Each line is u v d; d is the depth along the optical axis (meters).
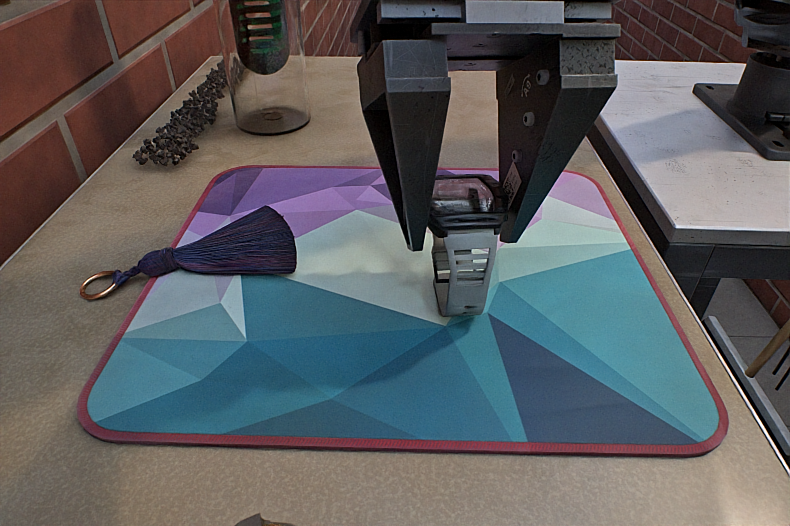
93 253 0.350
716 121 0.571
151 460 0.230
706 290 0.938
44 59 0.400
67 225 0.377
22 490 0.218
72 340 0.287
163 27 0.595
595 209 0.389
